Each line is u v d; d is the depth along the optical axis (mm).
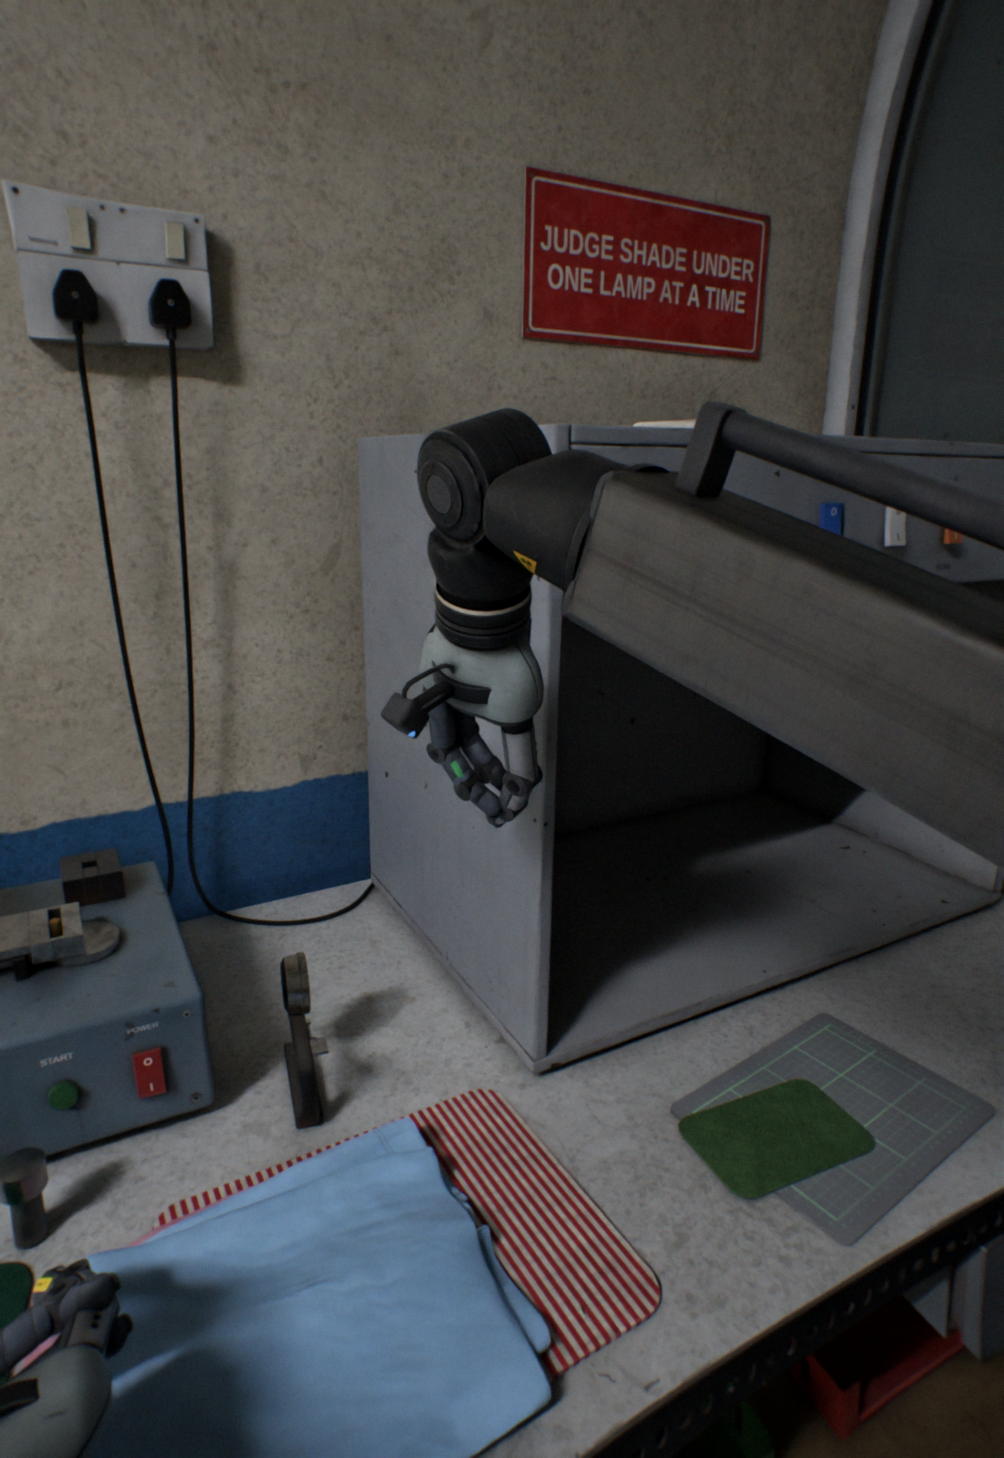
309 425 1006
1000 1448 1043
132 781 1017
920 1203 651
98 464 872
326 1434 478
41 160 825
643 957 933
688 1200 652
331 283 976
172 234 857
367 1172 635
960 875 1119
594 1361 533
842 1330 604
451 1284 553
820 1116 732
